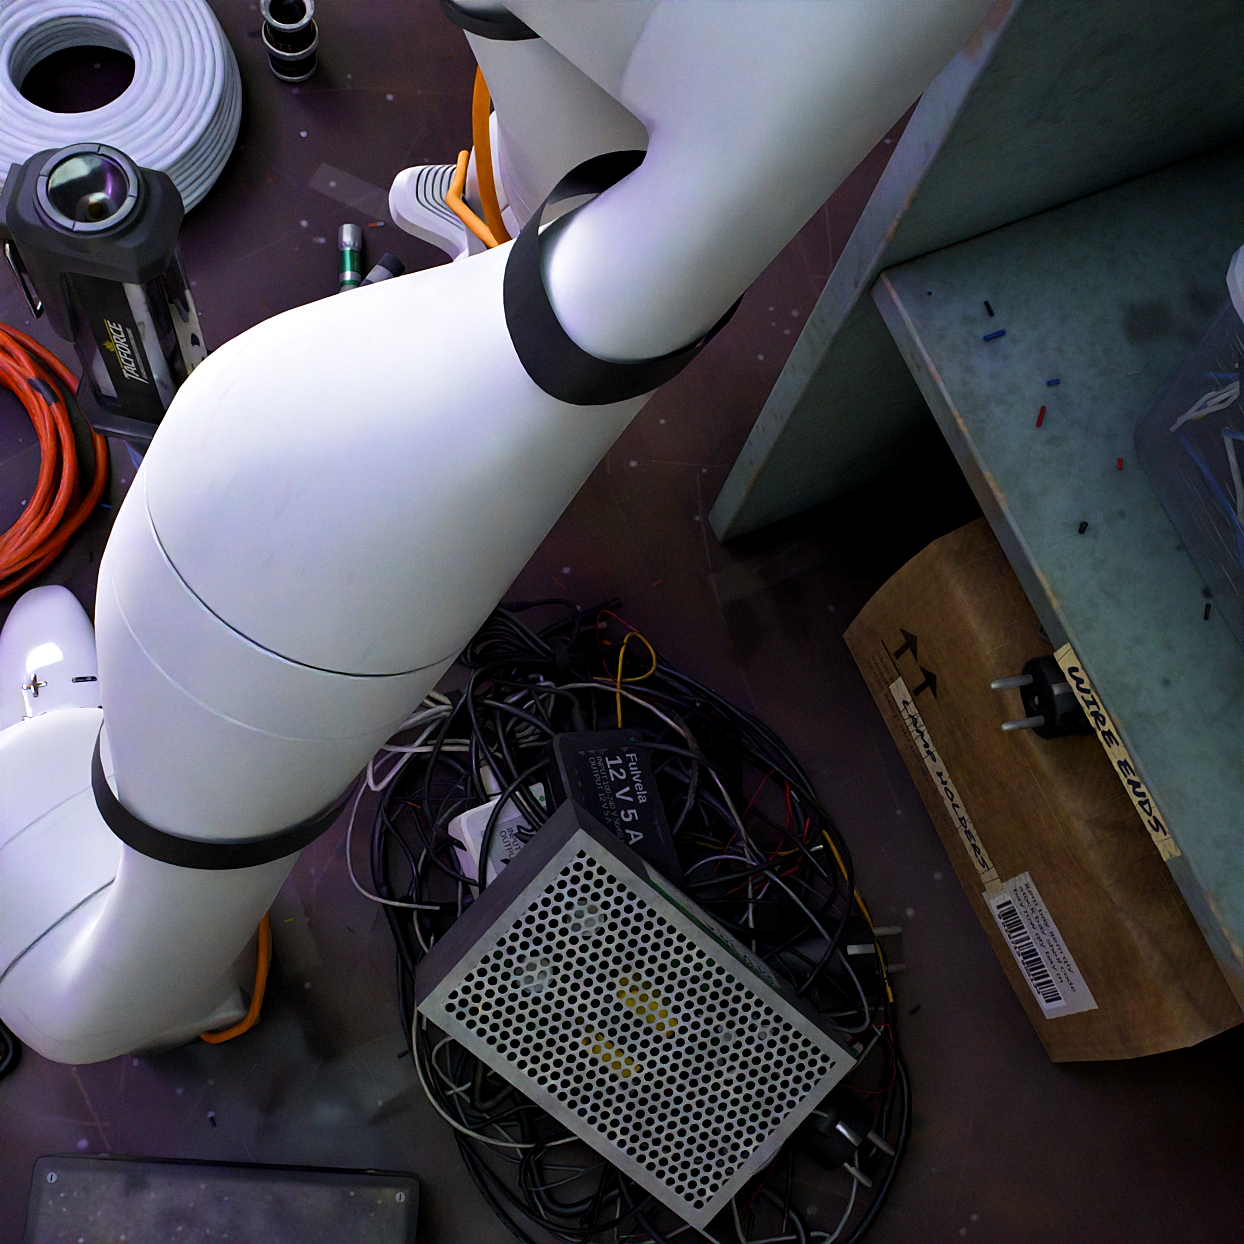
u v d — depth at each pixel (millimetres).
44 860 528
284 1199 744
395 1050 844
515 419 324
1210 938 598
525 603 889
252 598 373
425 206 728
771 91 256
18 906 526
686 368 974
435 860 840
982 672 776
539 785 840
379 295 364
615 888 753
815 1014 807
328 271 960
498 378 321
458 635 399
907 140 577
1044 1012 862
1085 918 774
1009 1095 880
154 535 386
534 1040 760
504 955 751
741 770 875
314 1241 741
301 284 956
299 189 973
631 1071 770
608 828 817
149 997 525
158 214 585
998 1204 863
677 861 826
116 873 532
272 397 359
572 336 306
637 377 318
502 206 575
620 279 293
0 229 590
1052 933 813
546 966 771
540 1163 838
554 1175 838
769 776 896
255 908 521
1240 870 593
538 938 787
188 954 512
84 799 539
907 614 833
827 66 252
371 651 384
